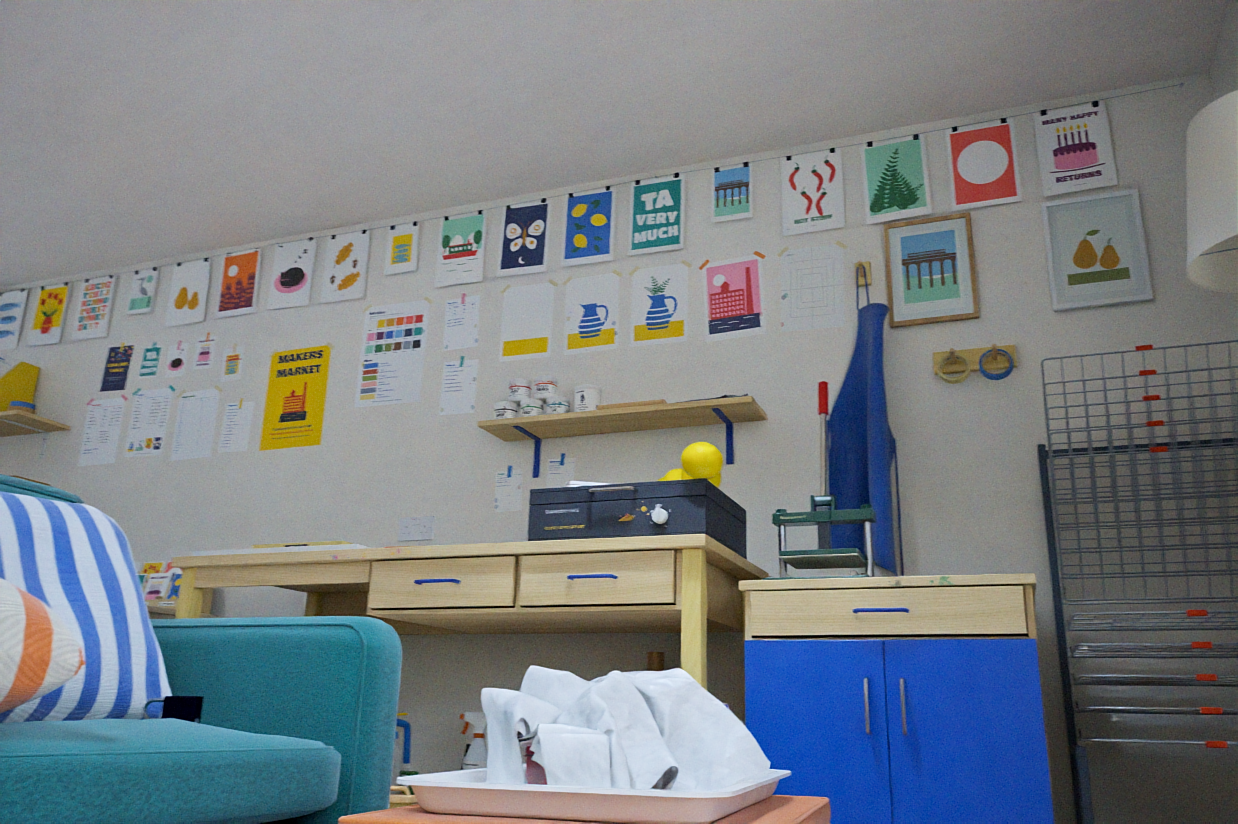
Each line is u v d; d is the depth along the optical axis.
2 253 4.505
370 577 2.827
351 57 3.101
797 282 3.359
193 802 1.151
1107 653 2.712
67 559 1.470
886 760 2.290
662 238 3.584
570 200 3.776
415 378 3.816
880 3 2.812
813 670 2.406
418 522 3.610
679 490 2.567
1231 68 2.809
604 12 2.876
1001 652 2.269
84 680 1.366
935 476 3.012
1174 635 2.668
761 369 3.316
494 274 3.824
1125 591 2.740
